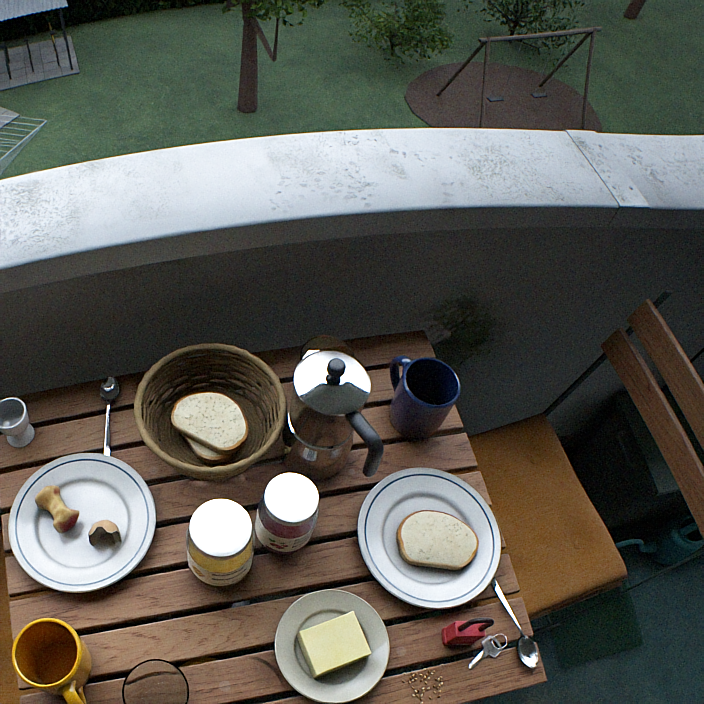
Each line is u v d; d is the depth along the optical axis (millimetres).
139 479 855
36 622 723
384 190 753
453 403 792
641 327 892
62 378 1030
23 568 822
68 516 819
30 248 739
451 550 803
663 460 1316
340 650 759
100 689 792
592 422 1535
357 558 831
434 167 768
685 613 1504
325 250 848
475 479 860
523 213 762
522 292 987
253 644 803
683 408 855
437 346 1117
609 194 756
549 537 1059
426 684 778
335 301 960
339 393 708
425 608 807
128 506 853
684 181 770
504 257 897
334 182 759
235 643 804
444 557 801
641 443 1332
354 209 742
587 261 916
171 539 849
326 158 775
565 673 1476
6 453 899
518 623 795
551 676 1475
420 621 802
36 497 833
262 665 794
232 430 852
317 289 927
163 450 890
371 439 705
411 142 786
